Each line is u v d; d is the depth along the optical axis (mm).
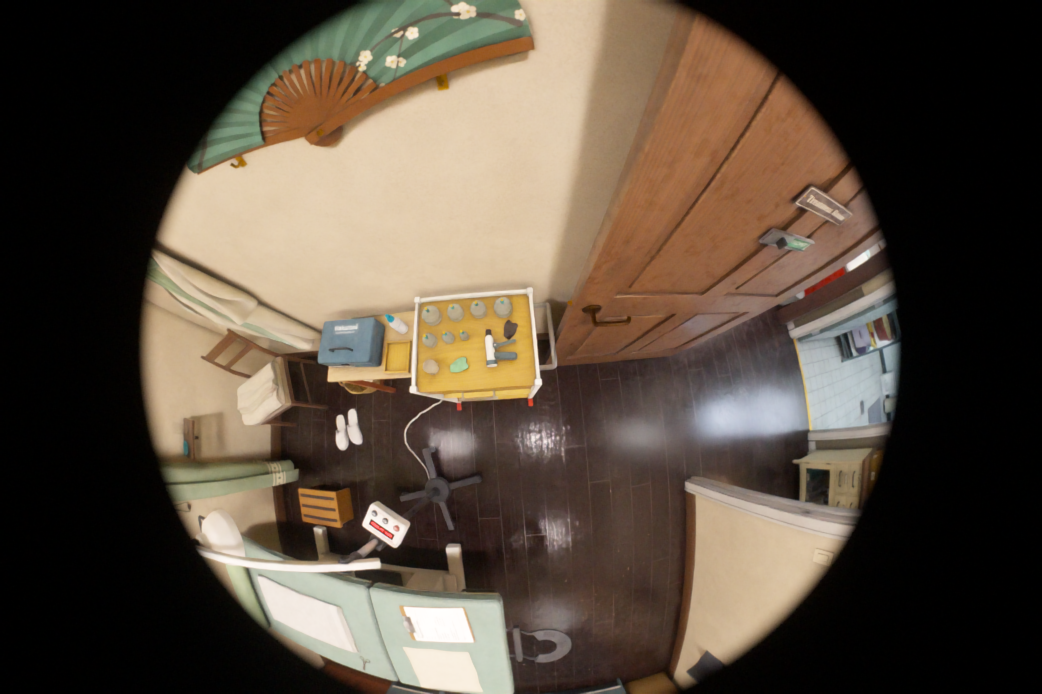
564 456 1592
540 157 478
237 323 732
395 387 1715
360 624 672
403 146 410
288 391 1289
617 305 780
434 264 849
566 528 1455
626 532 1433
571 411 1674
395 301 1083
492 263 881
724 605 818
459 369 936
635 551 1388
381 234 659
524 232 731
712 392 1695
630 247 482
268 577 682
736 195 319
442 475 1554
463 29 203
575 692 934
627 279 641
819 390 1662
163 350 610
